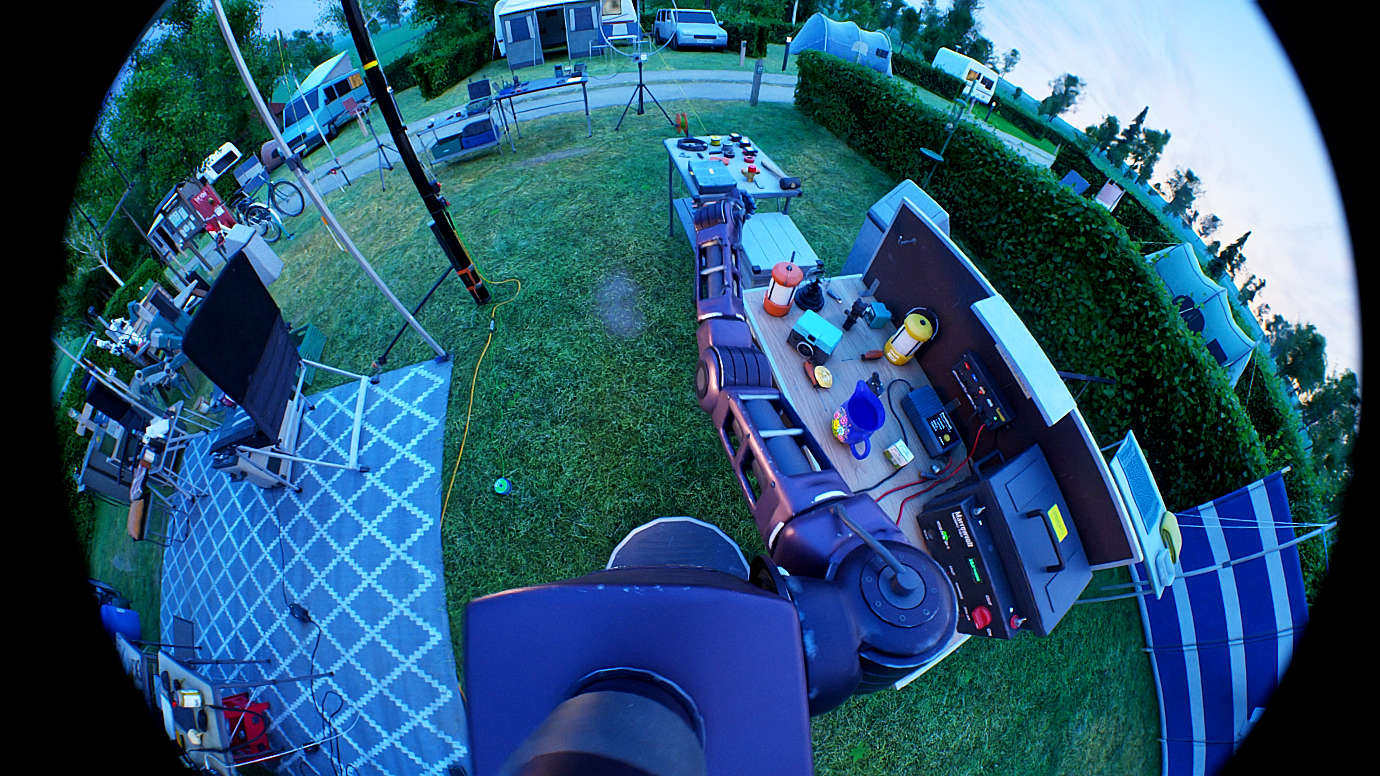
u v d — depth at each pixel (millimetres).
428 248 2162
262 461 881
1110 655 679
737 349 410
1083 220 1337
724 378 377
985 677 838
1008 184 1827
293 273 2043
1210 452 587
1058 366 1901
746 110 4196
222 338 463
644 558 985
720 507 1319
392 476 1214
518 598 120
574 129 3505
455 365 1579
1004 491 443
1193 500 679
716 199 1335
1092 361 1511
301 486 1053
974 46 22426
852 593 157
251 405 616
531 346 1692
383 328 1705
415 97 6942
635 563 974
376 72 649
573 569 1135
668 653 114
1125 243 1113
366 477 1182
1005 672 832
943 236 688
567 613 120
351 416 1343
